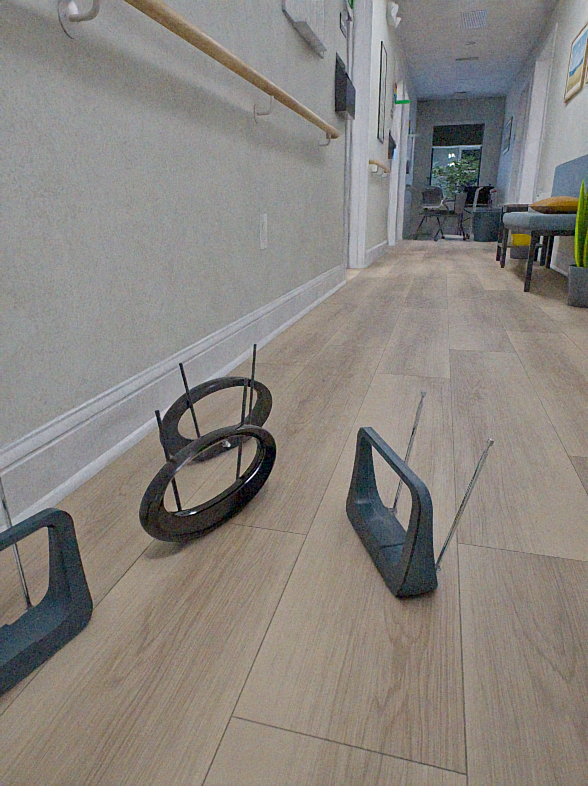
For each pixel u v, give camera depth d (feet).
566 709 1.761
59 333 3.081
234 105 5.308
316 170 8.863
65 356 3.147
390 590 2.318
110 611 2.211
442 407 4.449
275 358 5.967
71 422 3.186
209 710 1.769
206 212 4.870
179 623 2.144
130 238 3.711
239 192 5.615
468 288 11.069
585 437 3.844
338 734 1.684
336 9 9.391
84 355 3.318
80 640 2.063
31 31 2.706
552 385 4.976
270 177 6.568
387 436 3.891
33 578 2.415
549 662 1.944
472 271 14.056
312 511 2.931
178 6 4.103
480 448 3.683
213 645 2.034
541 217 9.998
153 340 4.123
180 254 4.444
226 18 4.968
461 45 21.903
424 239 29.035
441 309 8.785
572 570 2.436
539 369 5.473
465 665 1.934
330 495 3.094
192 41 3.933
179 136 4.274
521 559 2.515
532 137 21.511
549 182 16.411
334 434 3.934
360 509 2.766
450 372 5.400
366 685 1.857
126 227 3.653
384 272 14.009
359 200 14.439
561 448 3.672
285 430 4.013
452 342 6.610
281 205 7.103
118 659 1.974
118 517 2.891
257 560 2.525
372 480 2.817
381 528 2.584
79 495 3.119
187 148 4.421
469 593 2.296
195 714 1.755
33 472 2.893
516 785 1.531
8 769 1.587
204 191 4.796
